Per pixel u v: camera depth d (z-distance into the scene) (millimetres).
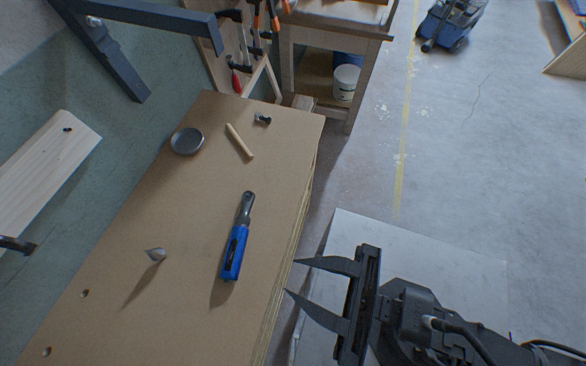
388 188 1566
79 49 422
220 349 459
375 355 524
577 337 1178
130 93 524
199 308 492
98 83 469
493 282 594
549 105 1921
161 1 560
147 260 537
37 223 429
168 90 655
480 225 1448
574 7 2149
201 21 324
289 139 700
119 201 591
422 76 2085
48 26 373
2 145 357
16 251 409
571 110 1896
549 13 2563
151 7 340
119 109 527
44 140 390
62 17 382
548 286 1287
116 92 510
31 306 455
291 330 1191
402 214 1481
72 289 509
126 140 565
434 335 291
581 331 1190
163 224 577
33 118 384
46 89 391
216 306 494
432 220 1463
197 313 488
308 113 748
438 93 1985
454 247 635
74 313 488
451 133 1785
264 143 693
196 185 627
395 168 1639
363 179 1598
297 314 1224
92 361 450
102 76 473
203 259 539
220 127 721
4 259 395
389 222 1456
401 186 1573
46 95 393
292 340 990
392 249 632
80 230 511
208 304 496
